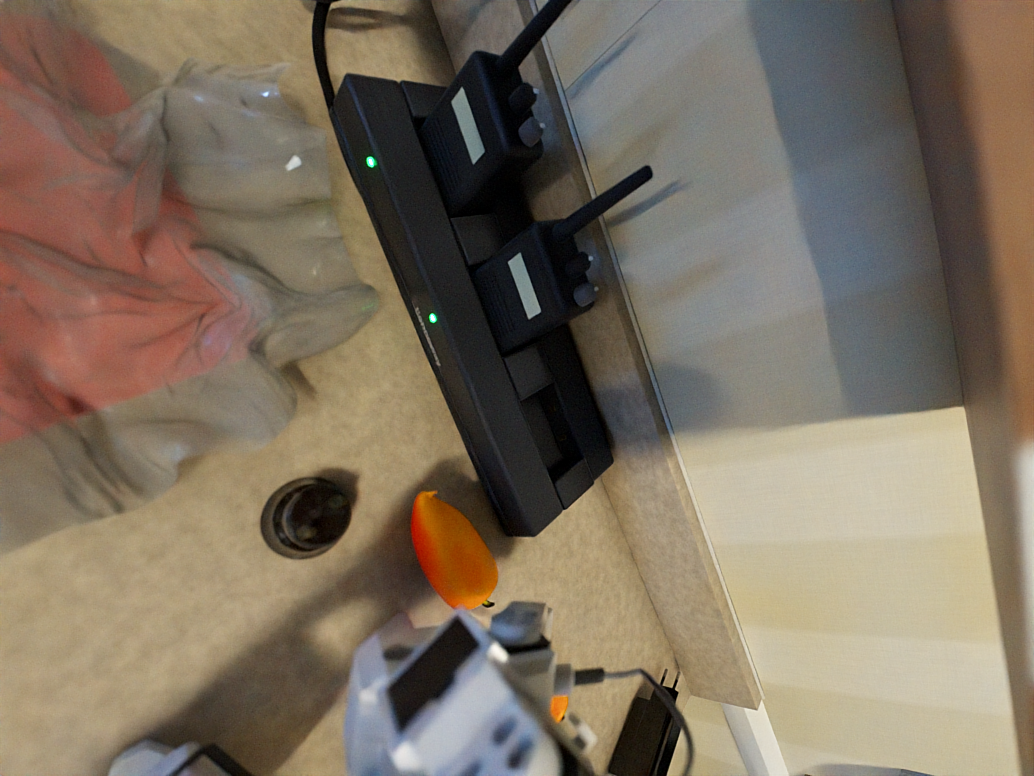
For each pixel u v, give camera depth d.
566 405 0.354
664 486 0.391
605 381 0.379
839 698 0.415
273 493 0.210
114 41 0.175
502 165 0.249
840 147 0.246
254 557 0.201
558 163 0.320
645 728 0.391
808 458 0.333
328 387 0.240
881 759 0.420
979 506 0.282
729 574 0.422
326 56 0.254
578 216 0.245
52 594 0.146
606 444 0.388
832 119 0.243
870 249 0.259
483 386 0.286
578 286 0.268
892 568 0.333
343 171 0.258
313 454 0.229
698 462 0.388
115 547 0.162
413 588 0.267
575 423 0.360
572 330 0.376
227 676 0.186
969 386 0.135
